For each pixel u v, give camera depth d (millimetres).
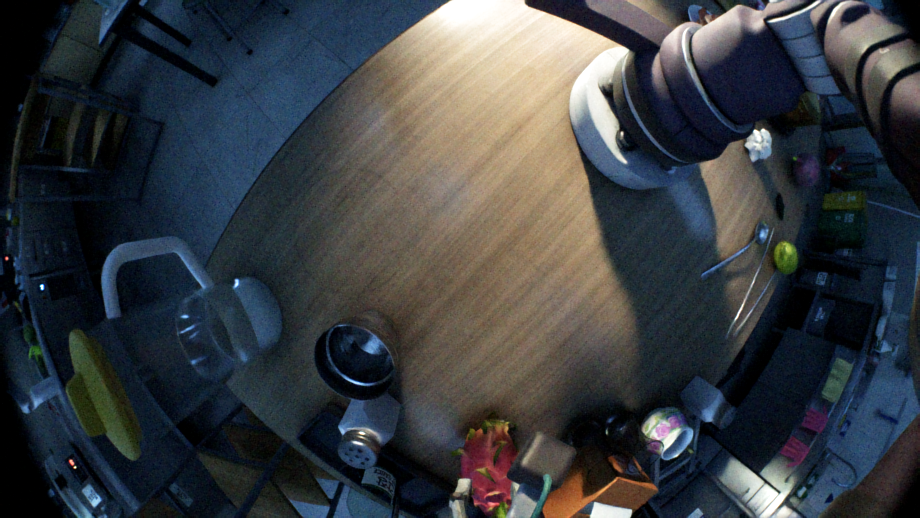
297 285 272
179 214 878
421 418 304
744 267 336
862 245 836
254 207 256
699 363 345
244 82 850
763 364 1392
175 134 815
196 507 564
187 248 165
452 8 251
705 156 190
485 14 256
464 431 312
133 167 770
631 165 247
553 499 291
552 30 266
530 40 266
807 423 624
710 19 240
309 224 267
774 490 558
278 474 821
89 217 689
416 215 278
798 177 318
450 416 308
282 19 824
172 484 536
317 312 278
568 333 310
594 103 236
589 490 263
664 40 151
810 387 765
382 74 255
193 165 862
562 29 267
